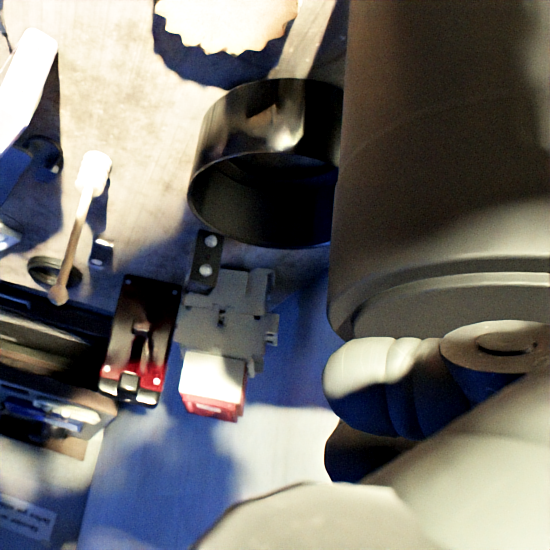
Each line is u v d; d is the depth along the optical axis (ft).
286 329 1.627
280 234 1.078
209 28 0.835
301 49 0.865
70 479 5.625
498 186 0.385
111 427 5.246
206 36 0.850
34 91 0.935
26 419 5.584
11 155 1.303
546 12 0.442
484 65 0.441
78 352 4.712
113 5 0.891
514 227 0.366
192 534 1.955
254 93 0.906
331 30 0.822
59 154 1.263
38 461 5.676
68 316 4.297
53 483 5.597
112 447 4.765
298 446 1.343
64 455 5.720
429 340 0.251
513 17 0.450
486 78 0.434
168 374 3.211
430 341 0.249
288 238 1.068
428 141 0.437
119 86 1.049
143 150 1.202
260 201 1.124
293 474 1.327
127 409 4.505
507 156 0.392
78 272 1.869
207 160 0.911
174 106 1.056
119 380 1.578
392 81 0.503
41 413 4.770
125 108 1.099
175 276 1.715
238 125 0.891
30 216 1.630
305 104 0.862
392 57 0.516
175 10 0.824
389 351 0.253
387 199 0.445
